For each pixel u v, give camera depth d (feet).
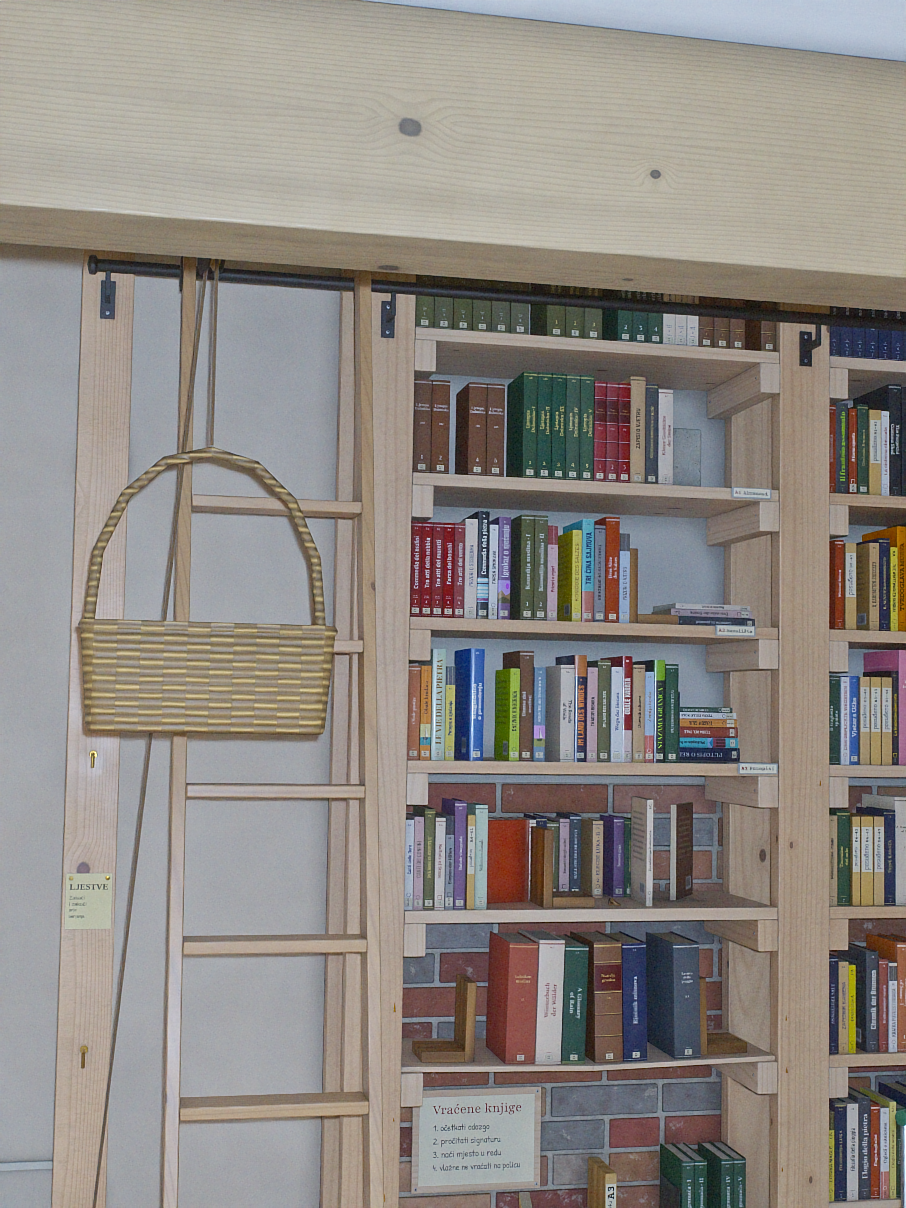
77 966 9.751
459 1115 11.243
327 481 11.352
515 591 10.696
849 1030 10.864
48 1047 10.702
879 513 11.461
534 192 4.767
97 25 4.520
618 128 4.838
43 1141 10.657
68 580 10.924
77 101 4.494
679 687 11.819
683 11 4.738
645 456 10.826
